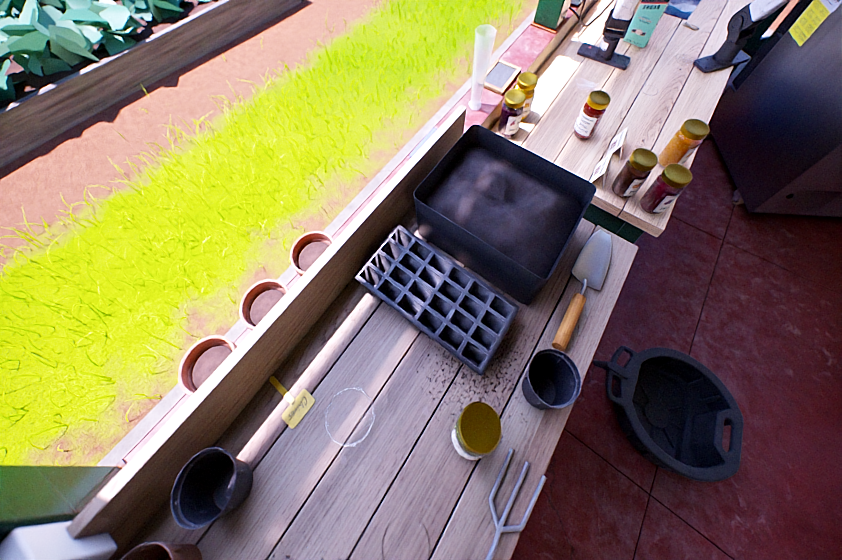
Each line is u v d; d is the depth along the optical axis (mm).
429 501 551
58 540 419
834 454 1398
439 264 728
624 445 1398
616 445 1398
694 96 1192
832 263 1803
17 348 1538
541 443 591
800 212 1853
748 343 1603
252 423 605
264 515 542
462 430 490
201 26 2598
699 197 2013
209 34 2664
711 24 1395
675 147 980
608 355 1572
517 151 775
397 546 524
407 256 720
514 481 564
